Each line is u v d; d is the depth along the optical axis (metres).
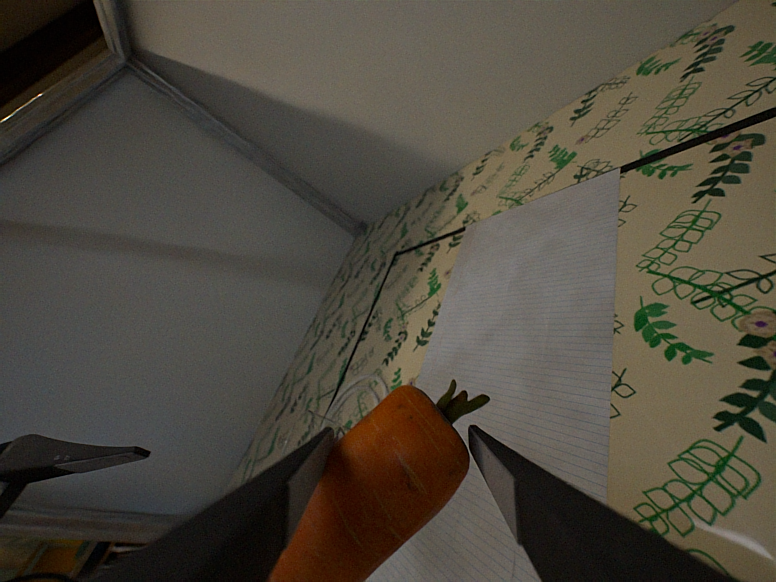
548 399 0.285
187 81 0.808
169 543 0.063
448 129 0.656
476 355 0.383
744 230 0.238
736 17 0.352
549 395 0.287
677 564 0.054
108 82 0.765
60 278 0.677
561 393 0.279
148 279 0.774
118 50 0.746
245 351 0.894
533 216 0.440
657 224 0.294
